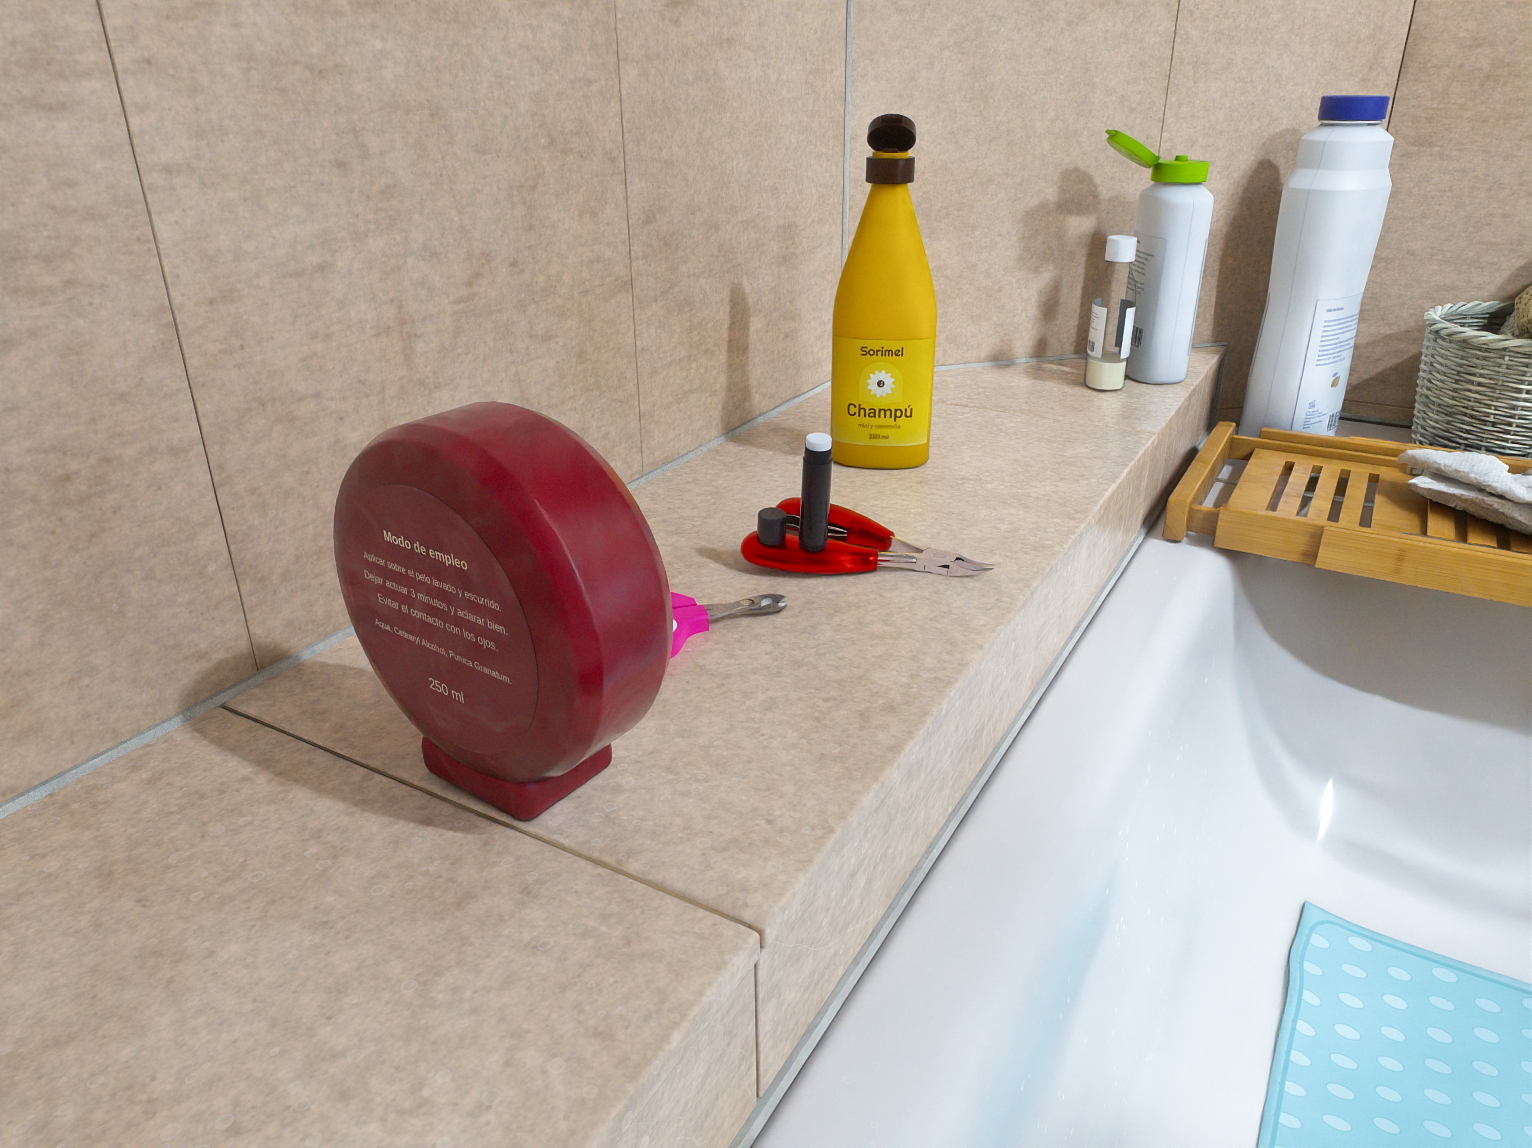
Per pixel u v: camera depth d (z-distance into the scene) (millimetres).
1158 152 972
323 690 488
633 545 359
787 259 844
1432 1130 740
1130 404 886
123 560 431
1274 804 915
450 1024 316
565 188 609
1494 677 921
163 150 412
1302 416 989
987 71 898
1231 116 977
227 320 449
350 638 532
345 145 480
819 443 551
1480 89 982
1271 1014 825
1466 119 995
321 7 456
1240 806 888
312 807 410
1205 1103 755
